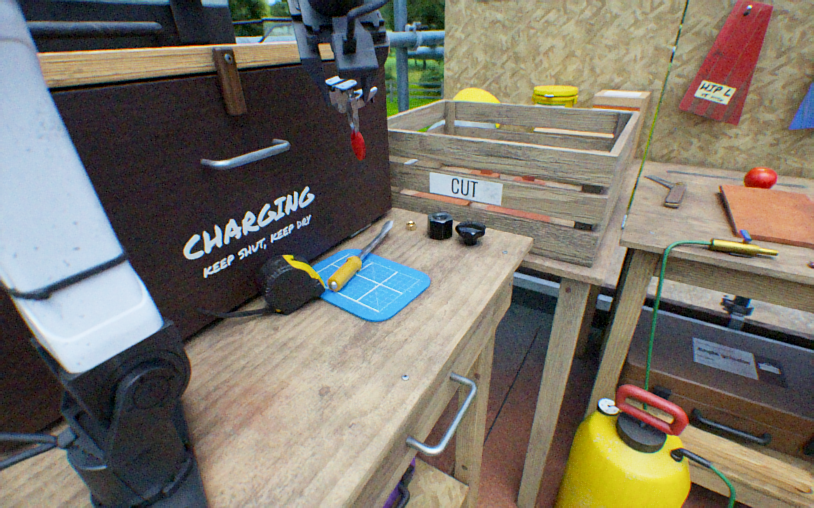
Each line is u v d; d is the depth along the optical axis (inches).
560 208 26.74
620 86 47.28
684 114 45.33
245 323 19.97
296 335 19.10
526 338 67.74
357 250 26.03
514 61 52.05
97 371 9.52
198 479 12.59
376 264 24.42
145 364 10.45
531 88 52.44
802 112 39.13
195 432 14.55
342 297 21.47
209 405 15.60
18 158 7.66
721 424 39.23
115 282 9.59
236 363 17.56
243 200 19.21
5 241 7.83
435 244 26.87
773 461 35.77
